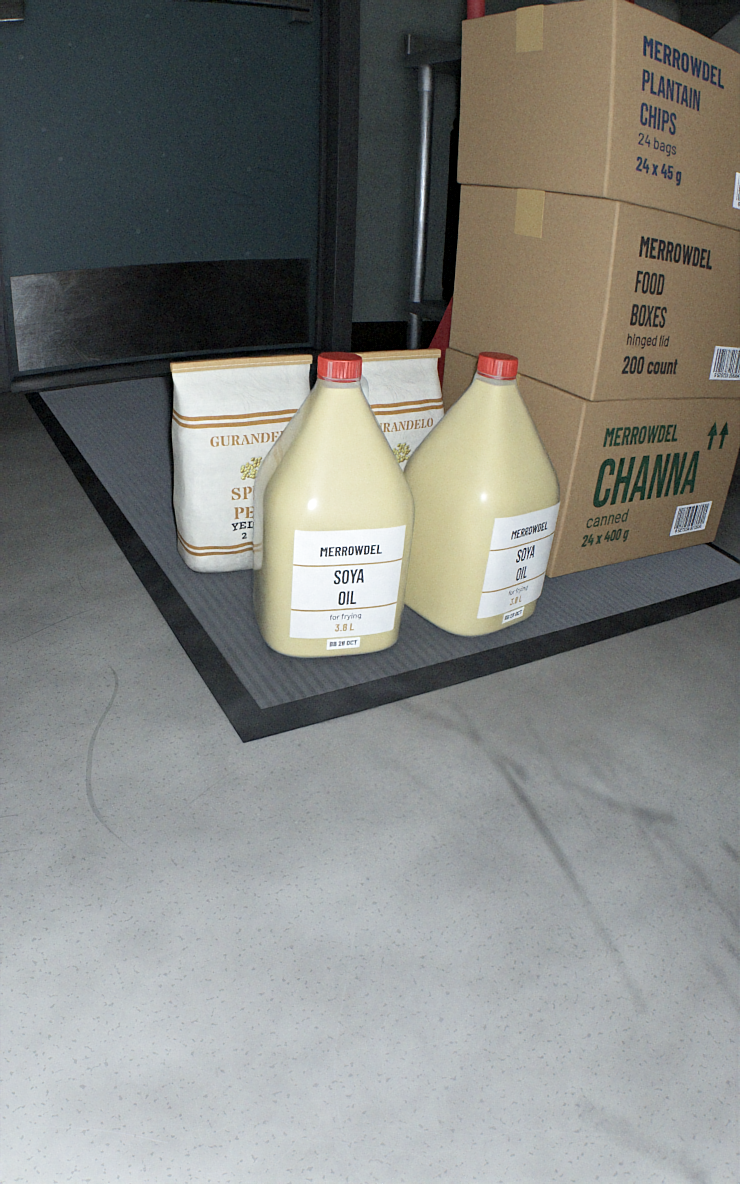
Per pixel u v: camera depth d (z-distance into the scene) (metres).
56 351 1.848
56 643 0.835
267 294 1.964
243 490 0.892
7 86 1.433
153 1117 0.403
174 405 0.865
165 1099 0.413
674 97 0.610
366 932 0.519
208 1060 0.437
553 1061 0.420
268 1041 0.448
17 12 1.299
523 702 0.739
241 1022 0.460
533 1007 0.456
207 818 0.617
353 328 2.037
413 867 0.568
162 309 1.887
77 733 0.707
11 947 0.507
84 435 1.428
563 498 0.870
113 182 1.658
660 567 0.976
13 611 0.893
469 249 0.902
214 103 1.620
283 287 1.969
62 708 0.738
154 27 1.458
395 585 0.753
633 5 0.536
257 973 0.492
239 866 0.574
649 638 0.837
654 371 0.806
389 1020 0.457
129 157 1.635
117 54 1.472
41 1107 0.405
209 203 1.770
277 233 1.876
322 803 0.629
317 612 0.754
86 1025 0.457
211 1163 0.378
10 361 1.799
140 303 1.858
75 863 0.575
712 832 0.576
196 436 0.848
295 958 0.502
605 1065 0.412
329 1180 0.367
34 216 1.638
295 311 2.020
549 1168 0.359
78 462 1.306
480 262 0.891
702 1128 0.361
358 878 0.561
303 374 0.875
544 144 0.709
